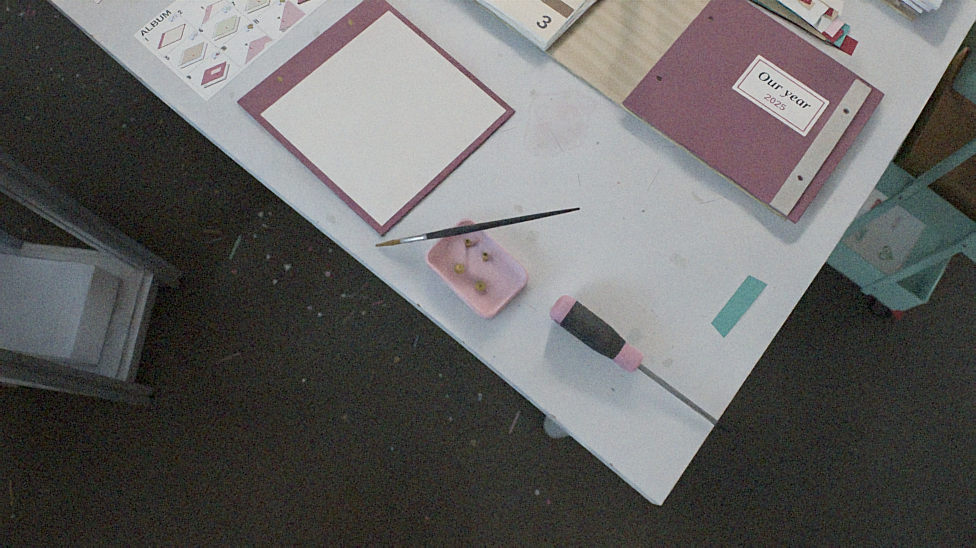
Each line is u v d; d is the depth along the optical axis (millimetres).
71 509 1303
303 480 1348
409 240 666
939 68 785
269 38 751
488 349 650
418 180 700
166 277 1384
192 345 1424
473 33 767
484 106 733
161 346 1420
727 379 652
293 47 750
